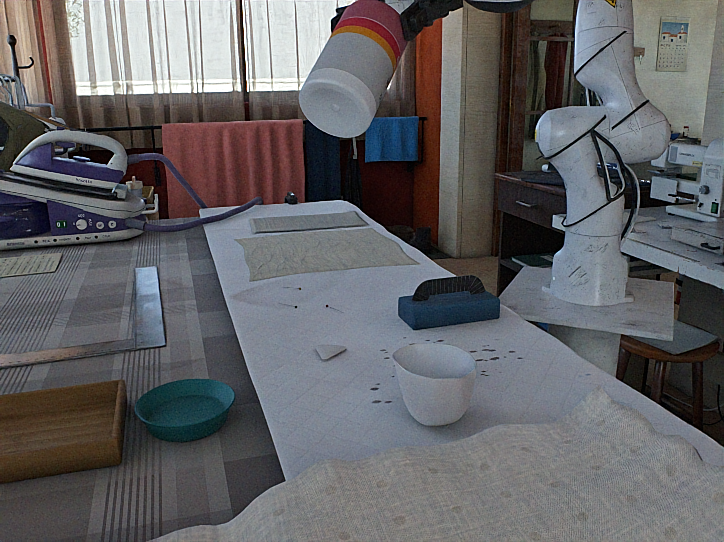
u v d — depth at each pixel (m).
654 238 1.778
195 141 4.269
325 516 0.367
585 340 1.272
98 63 4.126
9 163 1.556
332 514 0.369
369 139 4.637
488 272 4.115
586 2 1.175
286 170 4.505
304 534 0.352
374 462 0.410
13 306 0.988
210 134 4.285
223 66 4.401
